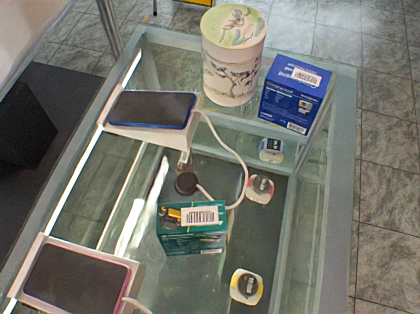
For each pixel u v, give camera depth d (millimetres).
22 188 1278
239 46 466
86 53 2008
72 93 1534
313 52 2012
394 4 2295
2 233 1181
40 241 430
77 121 1449
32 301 395
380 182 1550
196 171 1016
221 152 1036
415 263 1348
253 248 893
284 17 2188
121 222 1448
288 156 1625
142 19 2176
